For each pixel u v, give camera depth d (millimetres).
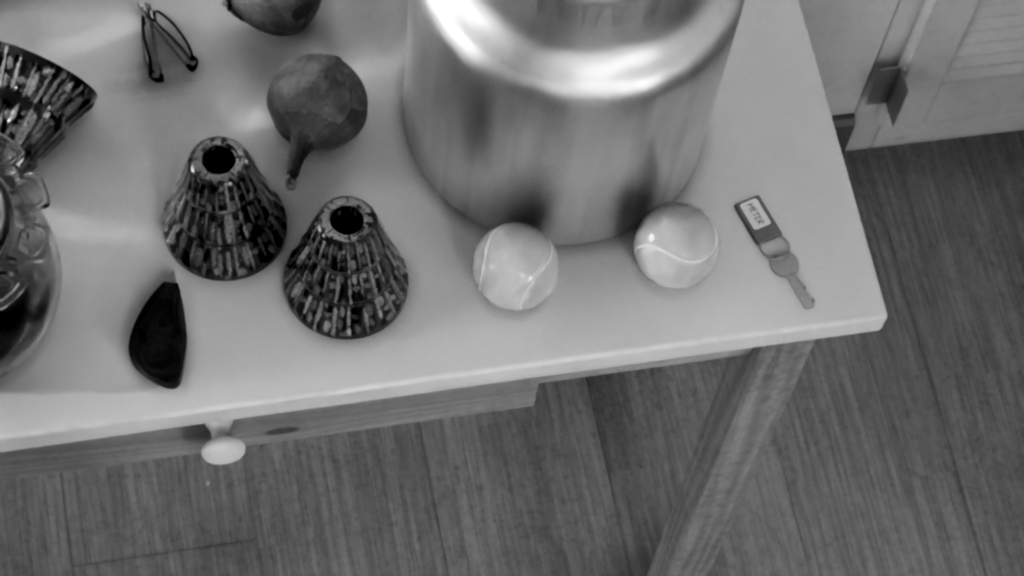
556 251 1553
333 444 2336
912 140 2542
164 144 1603
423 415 1672
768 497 2366
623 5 1357
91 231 1571
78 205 1578
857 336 2449
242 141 1611
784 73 1682
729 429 1839
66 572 2254
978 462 2408
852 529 2363
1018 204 2535
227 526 2290
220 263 1553
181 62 1630
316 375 1548
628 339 1584
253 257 1559
